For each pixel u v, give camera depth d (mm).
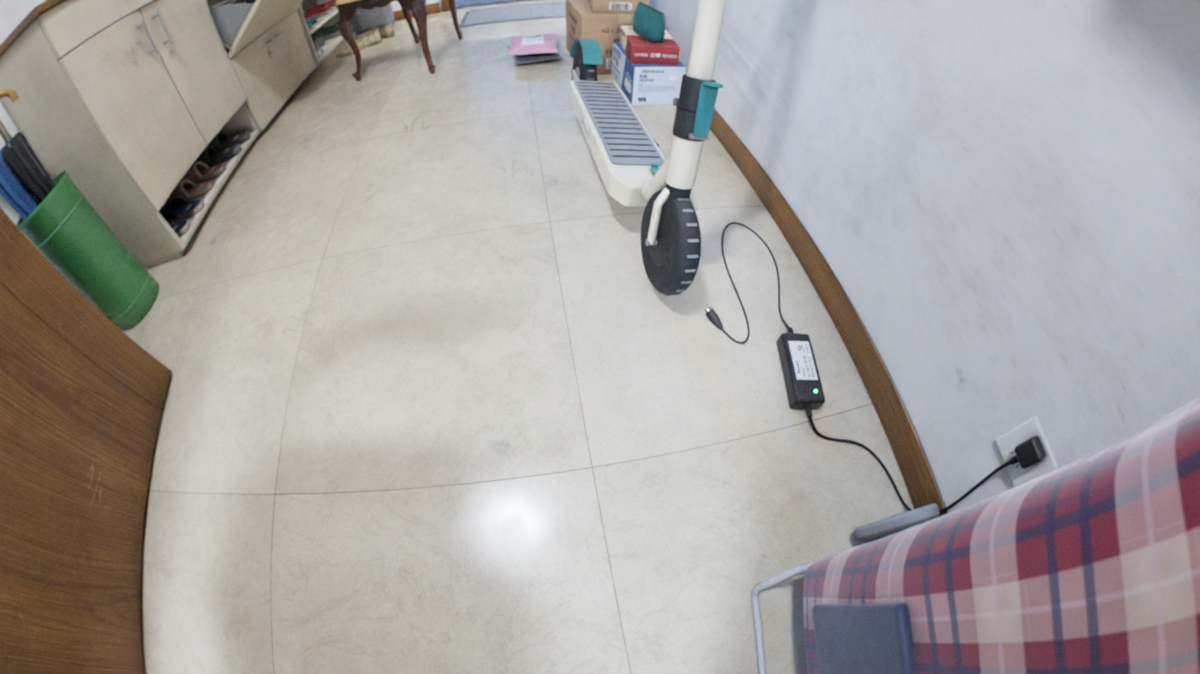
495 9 2231
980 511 213
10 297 272
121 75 554
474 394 736
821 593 388
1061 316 314
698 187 1081
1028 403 372
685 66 1352
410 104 1398
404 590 541
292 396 719
